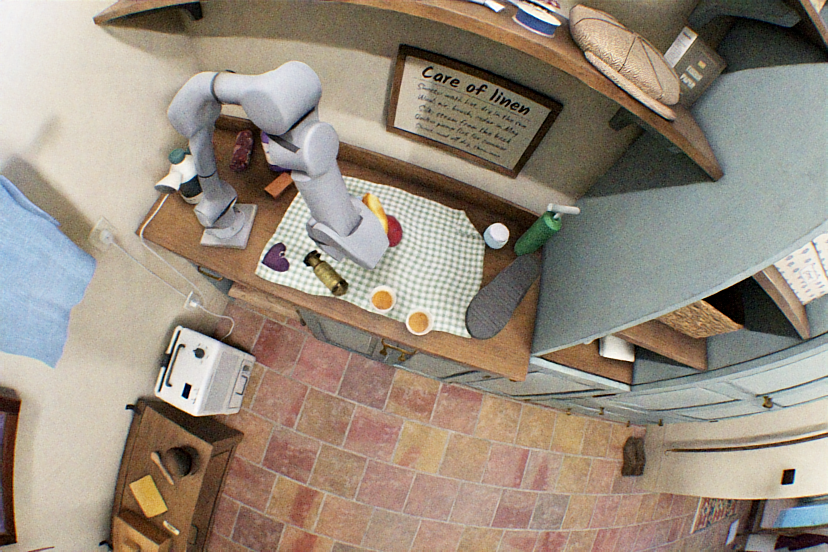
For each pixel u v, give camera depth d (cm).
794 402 43.1
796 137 12.2
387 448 138.5
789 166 14.4
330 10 50.0
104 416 68.5
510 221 93.6
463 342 75.6
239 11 51.0
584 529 127.8
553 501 135.1
